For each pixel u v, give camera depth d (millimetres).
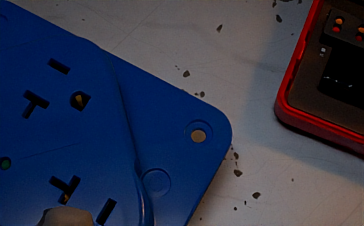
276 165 224
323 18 233
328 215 217
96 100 183
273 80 237
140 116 201
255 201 219
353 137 213
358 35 224
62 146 178
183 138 198
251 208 218
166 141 198
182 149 197
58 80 186
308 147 226
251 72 239
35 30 215
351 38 221
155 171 196
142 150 196
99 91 184
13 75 187
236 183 222
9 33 215
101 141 178
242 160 225
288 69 224
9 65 188
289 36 244
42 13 251
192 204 190
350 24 223
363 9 234
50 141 178
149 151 196
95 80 185
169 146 197
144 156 196
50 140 178
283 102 217
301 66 225
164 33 246
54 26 215
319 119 214
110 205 192
